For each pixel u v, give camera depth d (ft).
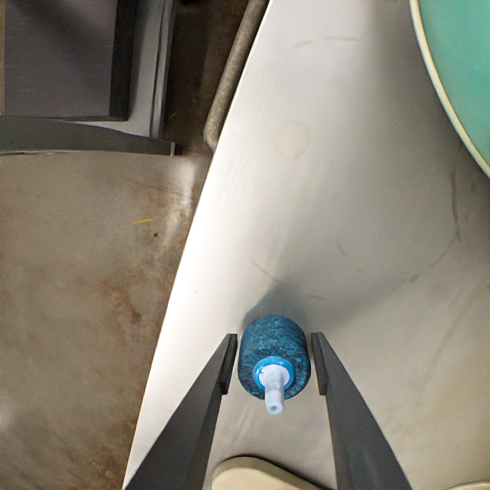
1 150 0.718
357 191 0.284
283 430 0.508
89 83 1.434
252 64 0.220
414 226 0.294
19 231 3.078
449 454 0.491
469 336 0.359
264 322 0.376
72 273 3.363
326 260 0.338
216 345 0.429
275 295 0.374
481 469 0.503
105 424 4.835
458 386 0.408
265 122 0.255
